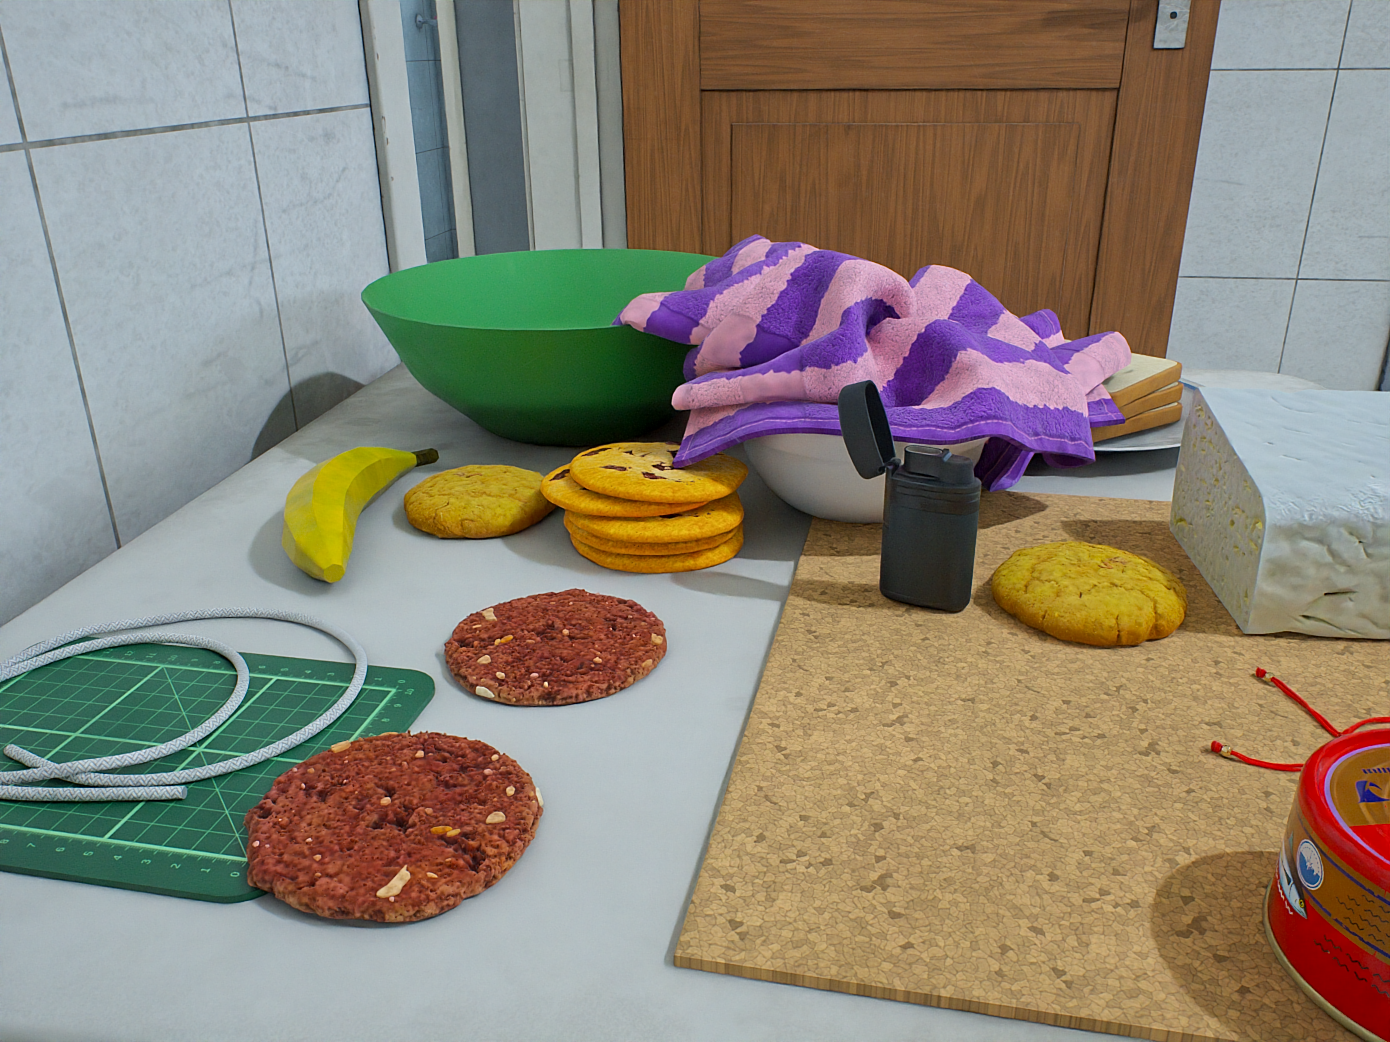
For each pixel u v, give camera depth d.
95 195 0.578
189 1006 0.294
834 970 0.298
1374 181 1.669
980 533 0.562
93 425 0.586
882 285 0.543
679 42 1.604
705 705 0.426
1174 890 0.325
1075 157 1.582
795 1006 0.292
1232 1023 0.281
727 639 0.473
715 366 0.582
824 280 0.546
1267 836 0.346
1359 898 0.270
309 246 0.796
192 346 0.667
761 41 1.587
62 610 0.504
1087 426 0.567
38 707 0.424
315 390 0.815
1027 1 1.516
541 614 0.480
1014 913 0.317
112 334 0.597
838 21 1.561
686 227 1.704
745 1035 0.284
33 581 0.550
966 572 0.475
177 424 0.656
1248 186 1.698
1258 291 1.754
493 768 0.378
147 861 0.343
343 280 0.848
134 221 0.609
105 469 0.597
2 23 0.512
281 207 0.756
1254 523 0.458
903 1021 0.287
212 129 0.675
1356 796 0.292
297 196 0.776
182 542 0.572
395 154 0.901
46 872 0.339
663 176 1.680
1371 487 0.444
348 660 0.460
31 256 0.537
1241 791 0.367
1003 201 1.620
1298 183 1.686
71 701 0.428
